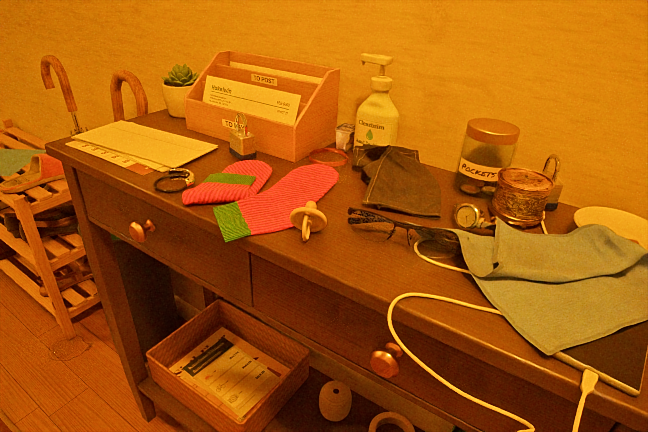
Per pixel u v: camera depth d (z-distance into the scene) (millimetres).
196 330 1125
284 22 757
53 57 1002
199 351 1112
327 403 942
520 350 357
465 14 584
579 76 536
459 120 652
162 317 1256
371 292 418
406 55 657
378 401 1052
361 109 666
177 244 628
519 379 380
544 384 345
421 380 453
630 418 312
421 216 546
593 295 406
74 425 1100
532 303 404
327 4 696
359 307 461
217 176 609
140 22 978
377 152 658
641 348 349
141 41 1004
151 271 1162
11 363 1260
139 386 1027
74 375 1238
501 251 471
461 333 374
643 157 530
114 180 621
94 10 1061
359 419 977
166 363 1064
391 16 644
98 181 694
